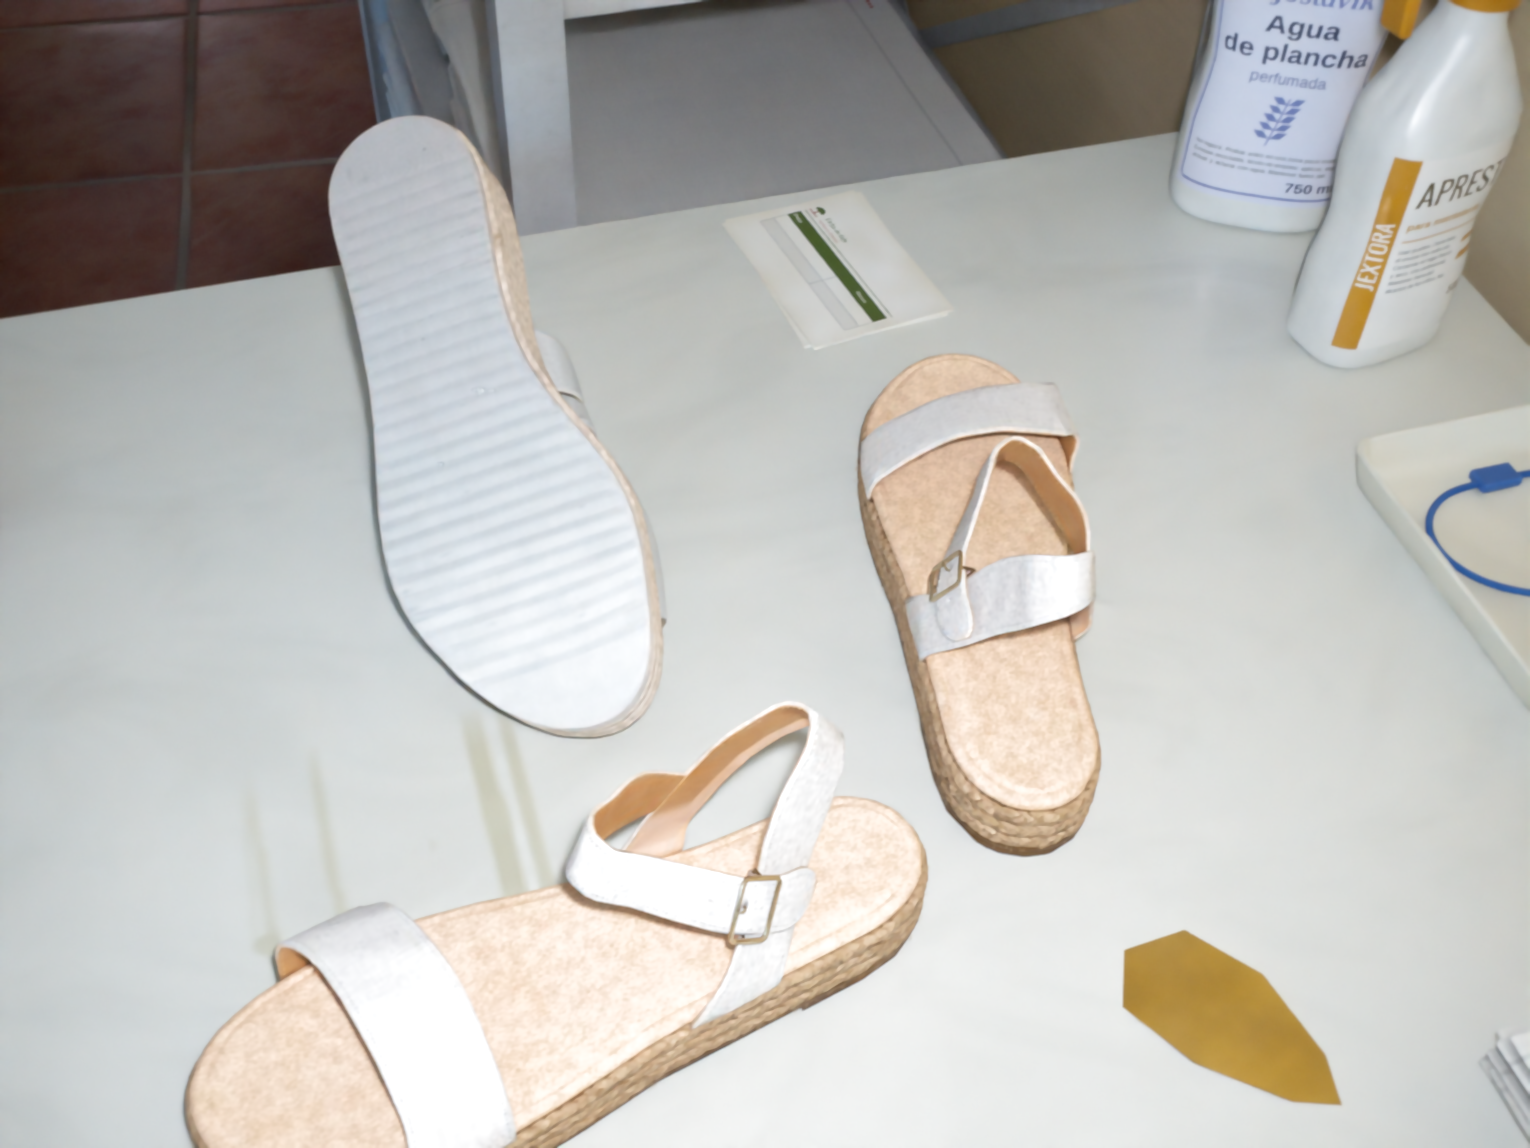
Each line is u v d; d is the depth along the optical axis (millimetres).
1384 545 731
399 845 617
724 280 842
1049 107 1353
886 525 695
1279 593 711
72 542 713
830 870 579
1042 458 628
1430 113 711
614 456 756
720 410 778
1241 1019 574
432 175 682
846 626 693
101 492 733
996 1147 546
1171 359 810
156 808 626
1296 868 620
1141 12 1184
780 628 691
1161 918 605
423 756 644
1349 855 624
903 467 720
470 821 625
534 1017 544
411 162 685
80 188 2337
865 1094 557
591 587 623
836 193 893
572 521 631
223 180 2358
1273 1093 560
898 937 581
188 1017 570
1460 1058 571
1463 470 759
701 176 1200
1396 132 718
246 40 2601
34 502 728
